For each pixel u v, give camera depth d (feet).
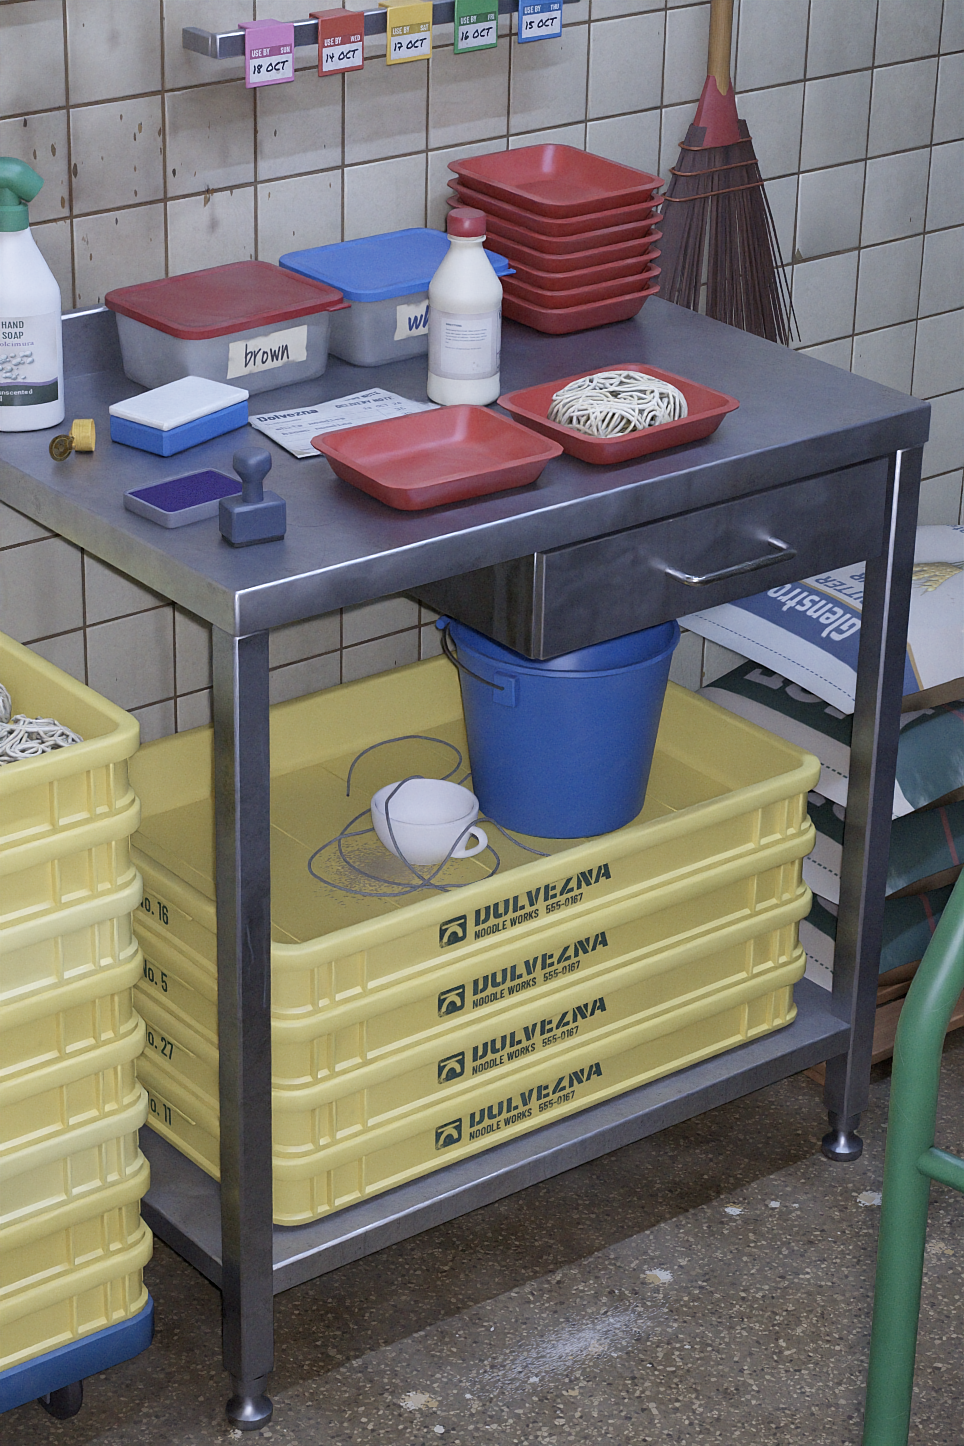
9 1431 9.259
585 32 10.467
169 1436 9.254
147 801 10.071
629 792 9.979
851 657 10.859
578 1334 9.739
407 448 9.031
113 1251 8.965
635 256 10.083
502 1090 9.572
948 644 10.945
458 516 8.653
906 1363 5.639
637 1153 10.649
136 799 8.513
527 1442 9.266
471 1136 9.604
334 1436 9.271
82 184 9.470
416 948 9.185
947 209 11.843
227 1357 9.234
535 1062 9.644
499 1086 9.559
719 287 11.043
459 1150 9.586
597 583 8.948
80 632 10.041
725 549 9.224
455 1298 9.892
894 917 11.240
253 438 9.159
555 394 9.214
